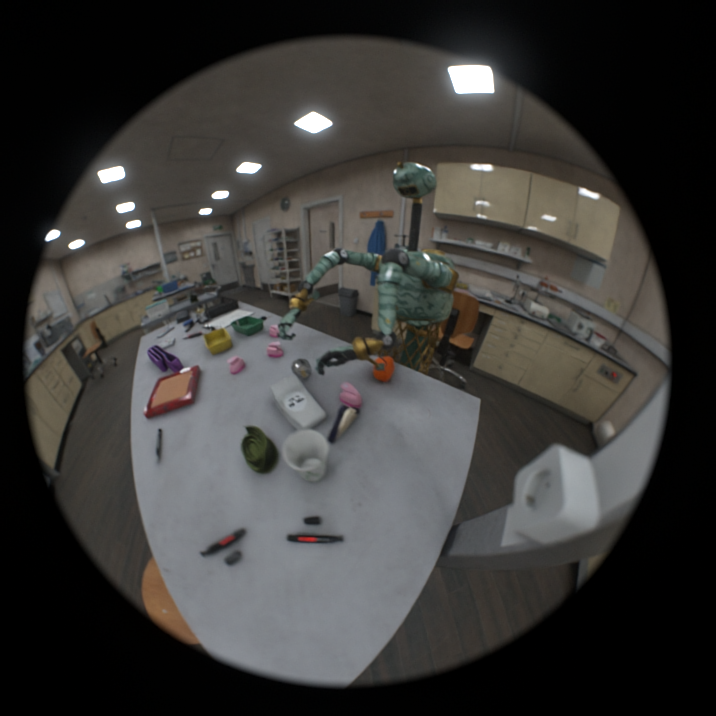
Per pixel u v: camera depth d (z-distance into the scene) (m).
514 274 1.483
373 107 0.765
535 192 0.796
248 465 0.332
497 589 0.353
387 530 0.249
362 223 2.398
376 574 0.186
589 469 0.061
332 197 2.403
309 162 1.924
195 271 4.351
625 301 0.621
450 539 0.221
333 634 0.101
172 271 3.755
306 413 0.446
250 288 5.503
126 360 1.950
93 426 0.878
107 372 1.641
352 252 0.660
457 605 0.353
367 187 2.028
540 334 1.199
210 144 0.938
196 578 0.131
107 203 0.823
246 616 0.105
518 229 1.169
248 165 1.650
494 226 1.406
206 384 0.551
